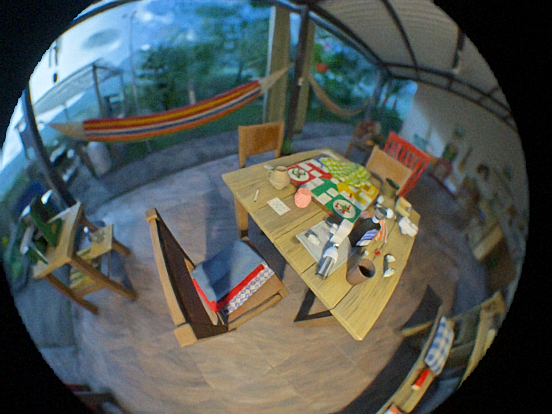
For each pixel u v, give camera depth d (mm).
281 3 861
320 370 616
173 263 361
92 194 1594
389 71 2570
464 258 1072
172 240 488
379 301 357
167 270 302
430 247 1317
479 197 1471
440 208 2003
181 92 3217
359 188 761
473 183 1629
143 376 410
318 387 516
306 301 1002
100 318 594
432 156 2745
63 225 424
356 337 296
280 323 884
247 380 574
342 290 397
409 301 888
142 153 2516
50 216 320
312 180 767
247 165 2229
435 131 2526
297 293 1047
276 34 1217
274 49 1392
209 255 1221
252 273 688
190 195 1711
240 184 716
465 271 900
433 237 1441
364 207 655
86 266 485
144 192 1700
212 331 321
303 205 622
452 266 1039
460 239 1381
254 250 771
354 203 669
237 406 410
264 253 1279
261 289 662
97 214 1344
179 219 1454
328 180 782
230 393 486
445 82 1187
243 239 852
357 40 1504
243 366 649
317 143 3134
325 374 587
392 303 914
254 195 669
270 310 950
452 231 1532
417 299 879
